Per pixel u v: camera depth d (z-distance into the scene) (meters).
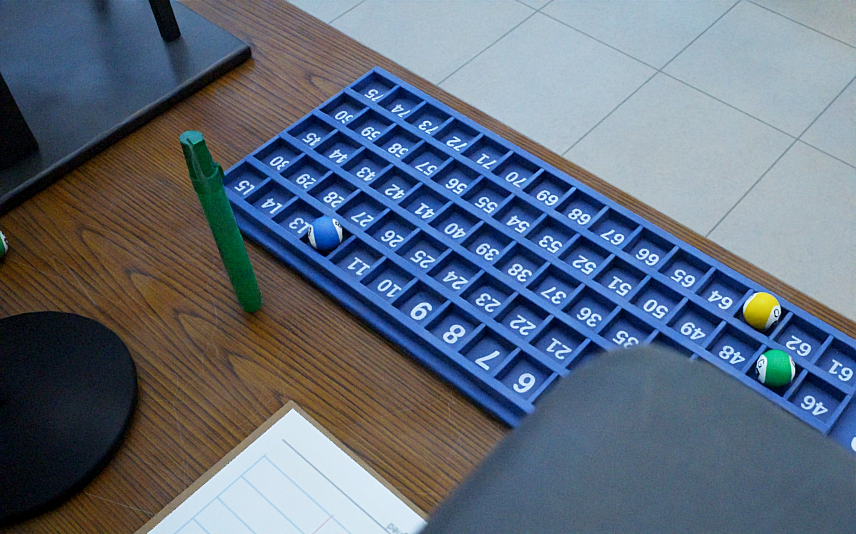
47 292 0.609
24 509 0.505
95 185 0.669
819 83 1.886
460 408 0.555
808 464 0.104
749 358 0.568
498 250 0.621
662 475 0.102
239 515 0.509
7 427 0.522
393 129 0.684
